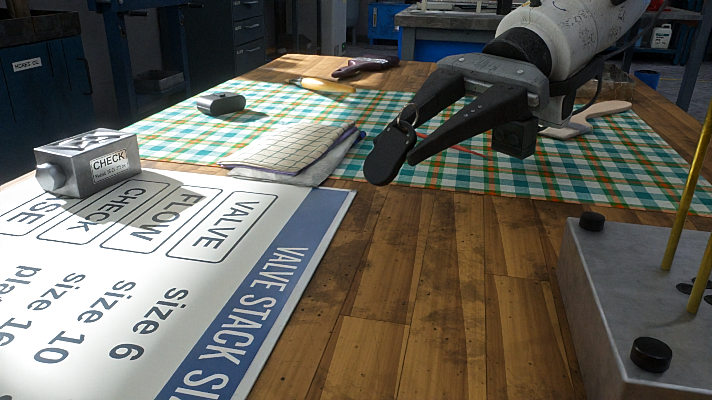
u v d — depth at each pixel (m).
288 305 0.332
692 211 0.480
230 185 0.505
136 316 0.318
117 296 0.336
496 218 0.459
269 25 5.683
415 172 0.553
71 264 0.369
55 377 0.270
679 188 0.530
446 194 0.504
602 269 0.297
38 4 2.645
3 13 2.176
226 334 0.304
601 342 0.253
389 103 0.823
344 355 0.294
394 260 0.389
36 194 0.475
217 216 0.444
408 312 0.332
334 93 0.877
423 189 0.514
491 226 0.444
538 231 0.438
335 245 0.408
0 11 2.175
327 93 0.875
